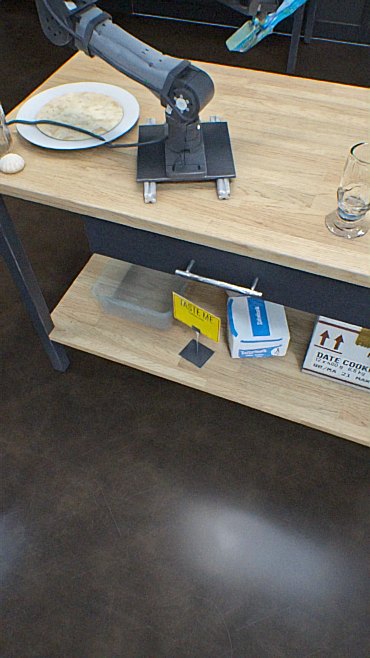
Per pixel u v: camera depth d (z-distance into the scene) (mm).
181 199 893
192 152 916
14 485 1393
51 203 929
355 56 2895
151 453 1439
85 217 941
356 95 1096
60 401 1552
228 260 882
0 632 1176
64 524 1324
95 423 1502
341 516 1316
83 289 1543
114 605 1204
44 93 1093
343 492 1354
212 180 924
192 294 1518
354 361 1213
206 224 850
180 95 816
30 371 1624
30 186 929
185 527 1310
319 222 845
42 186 928
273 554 1263
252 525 1308
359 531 1291
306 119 1042
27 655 1147
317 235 825
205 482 1382
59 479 1399
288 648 1140
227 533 1298
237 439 1457
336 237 821
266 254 818
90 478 1399
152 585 1228
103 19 829
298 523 1308
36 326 1416
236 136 1011
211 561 1258
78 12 886
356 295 828
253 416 1501
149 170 905
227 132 974
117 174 944
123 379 1595
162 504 1348
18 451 1454
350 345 1171
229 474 1394
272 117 1051
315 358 1266
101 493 1372
